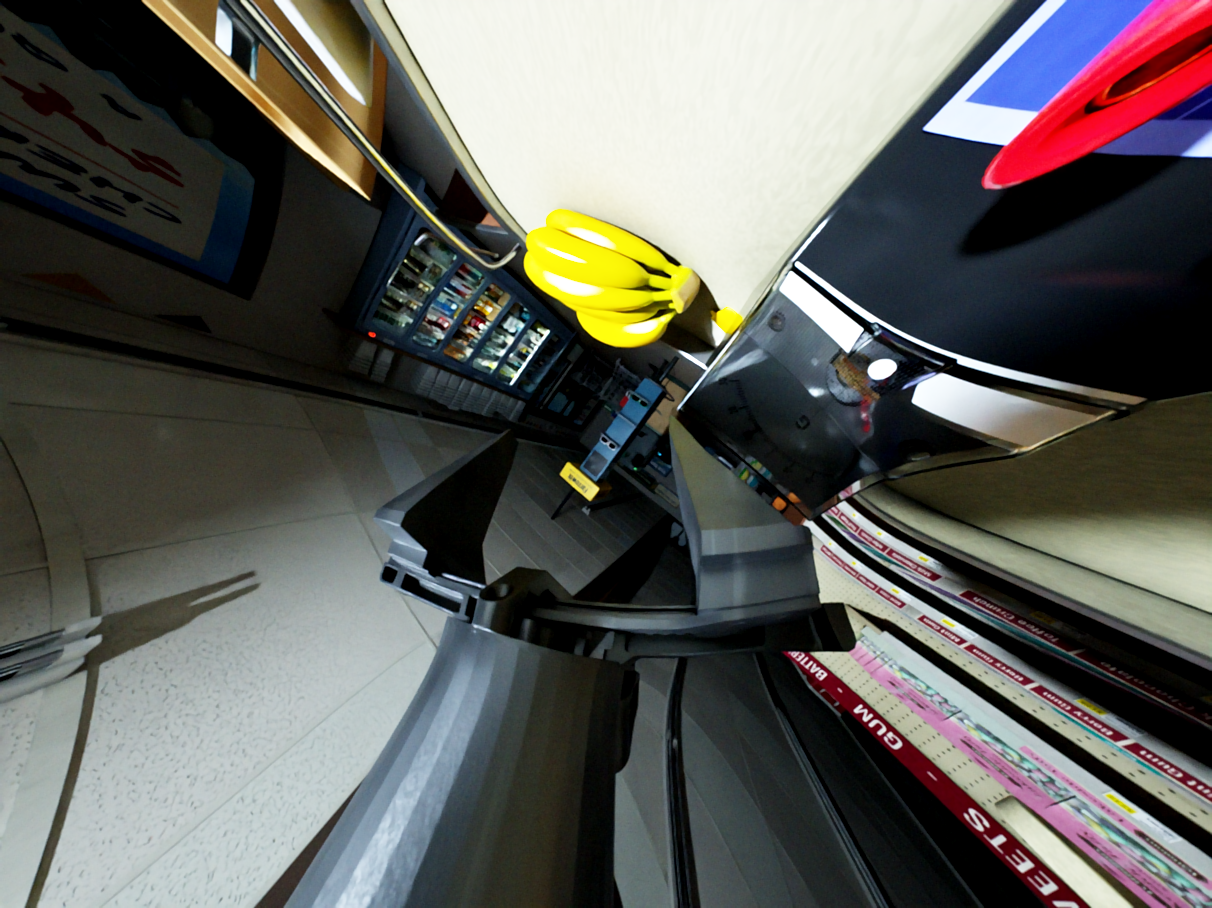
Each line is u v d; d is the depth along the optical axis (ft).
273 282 8.076
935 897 12.085
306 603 3.890
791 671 19.070
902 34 0.209
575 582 10.879
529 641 0.205
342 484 5.963
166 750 3.047
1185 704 2.837
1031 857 3.472
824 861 9.356
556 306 17.517
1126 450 0.373
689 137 0.290
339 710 3.368
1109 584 0.635
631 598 17.974
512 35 0.359
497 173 0.589
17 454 4.479
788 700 15.148
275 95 0.987
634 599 18.067
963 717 3.177
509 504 13.105
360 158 1.088
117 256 7.255
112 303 7.497
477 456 0.404
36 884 2.731
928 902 11.625
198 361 6.655
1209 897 2.930
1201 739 3.221
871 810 12.946
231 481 4.858
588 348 27.568
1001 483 0.493
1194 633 0.620
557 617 0.219
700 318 0.831
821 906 8.413
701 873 6.701
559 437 33.924
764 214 0.309
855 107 0.227
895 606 3.197
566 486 20.668
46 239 7.008
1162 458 0.371
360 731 3.330
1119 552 0.551
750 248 0.384
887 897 10.339
